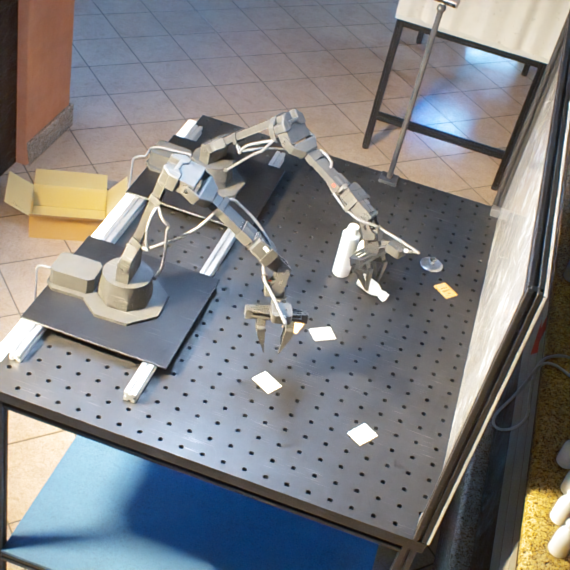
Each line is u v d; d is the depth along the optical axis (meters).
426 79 5.848
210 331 2.474
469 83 5.917
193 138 3.126
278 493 2.119
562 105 2.241
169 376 2.324
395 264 2.848
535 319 1.664
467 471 2.887
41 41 4.109
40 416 2.226
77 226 3.982
